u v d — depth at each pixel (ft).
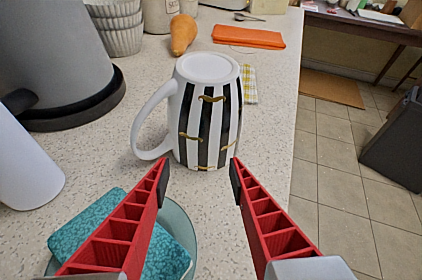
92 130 0.958
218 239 0.680
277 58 1.670
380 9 5.616
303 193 4.176
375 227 3.810
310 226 3.714
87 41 0.884
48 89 0.836
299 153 4.922
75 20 0.816
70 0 0.788
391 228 3.825
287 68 1.566
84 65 0.891
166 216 0.674
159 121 1.041
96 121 1.000
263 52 1.725
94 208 0.572
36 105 0.861
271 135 1.046
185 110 0.663
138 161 0.864
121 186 0.778
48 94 0.847
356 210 4.016
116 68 1.223
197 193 0.789
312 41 7.426
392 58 6.783
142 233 0.252
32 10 0.693
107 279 0.180
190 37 1.572
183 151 0.791
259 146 0.987
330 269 0.199
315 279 0.189
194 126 0.686
